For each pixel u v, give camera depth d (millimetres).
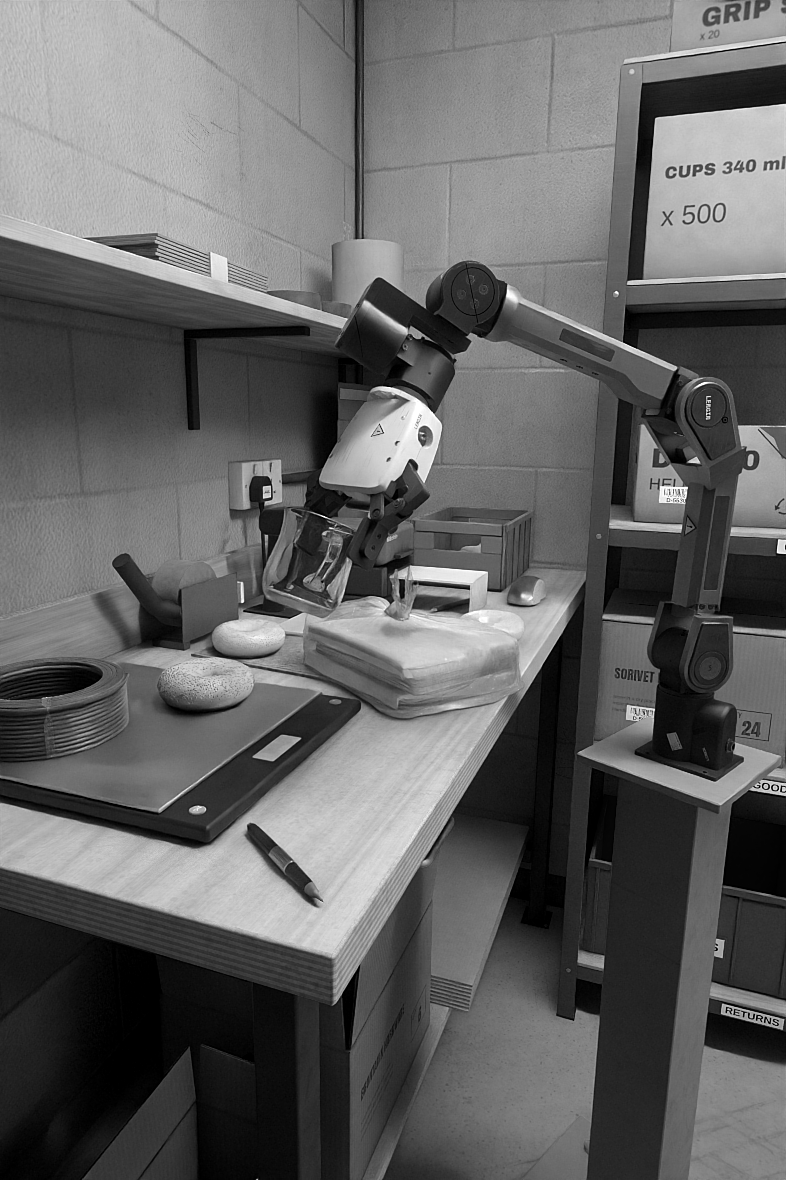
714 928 970
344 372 1814
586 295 1695
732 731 884
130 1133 901
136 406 1163
